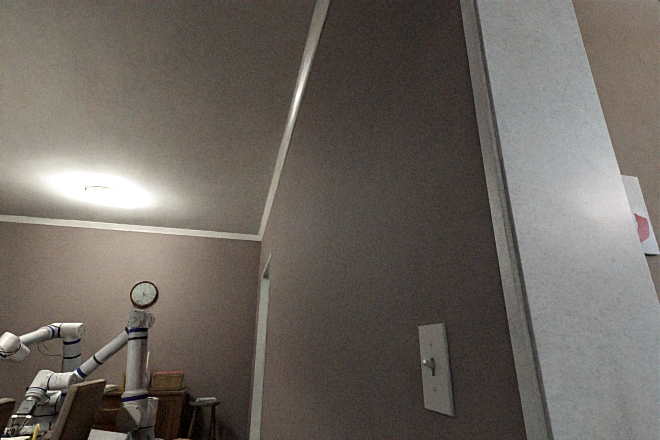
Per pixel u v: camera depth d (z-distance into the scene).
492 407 0.421
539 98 0.491
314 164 1.657
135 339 2.540
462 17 0.545
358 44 1.120
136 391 2.437
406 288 0.655
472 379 0.458
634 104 1.352
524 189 0.433
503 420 0.403
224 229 4.835
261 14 1.763
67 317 4.258
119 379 4.178
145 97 2.348
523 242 0.407
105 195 3.656
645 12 1.569
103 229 4.658
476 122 0.499
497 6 0.534
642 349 0.397
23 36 1.918
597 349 0.384
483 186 0.471
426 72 0.658
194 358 4.420
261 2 1.704
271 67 2.085
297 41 1.910
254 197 3.827
